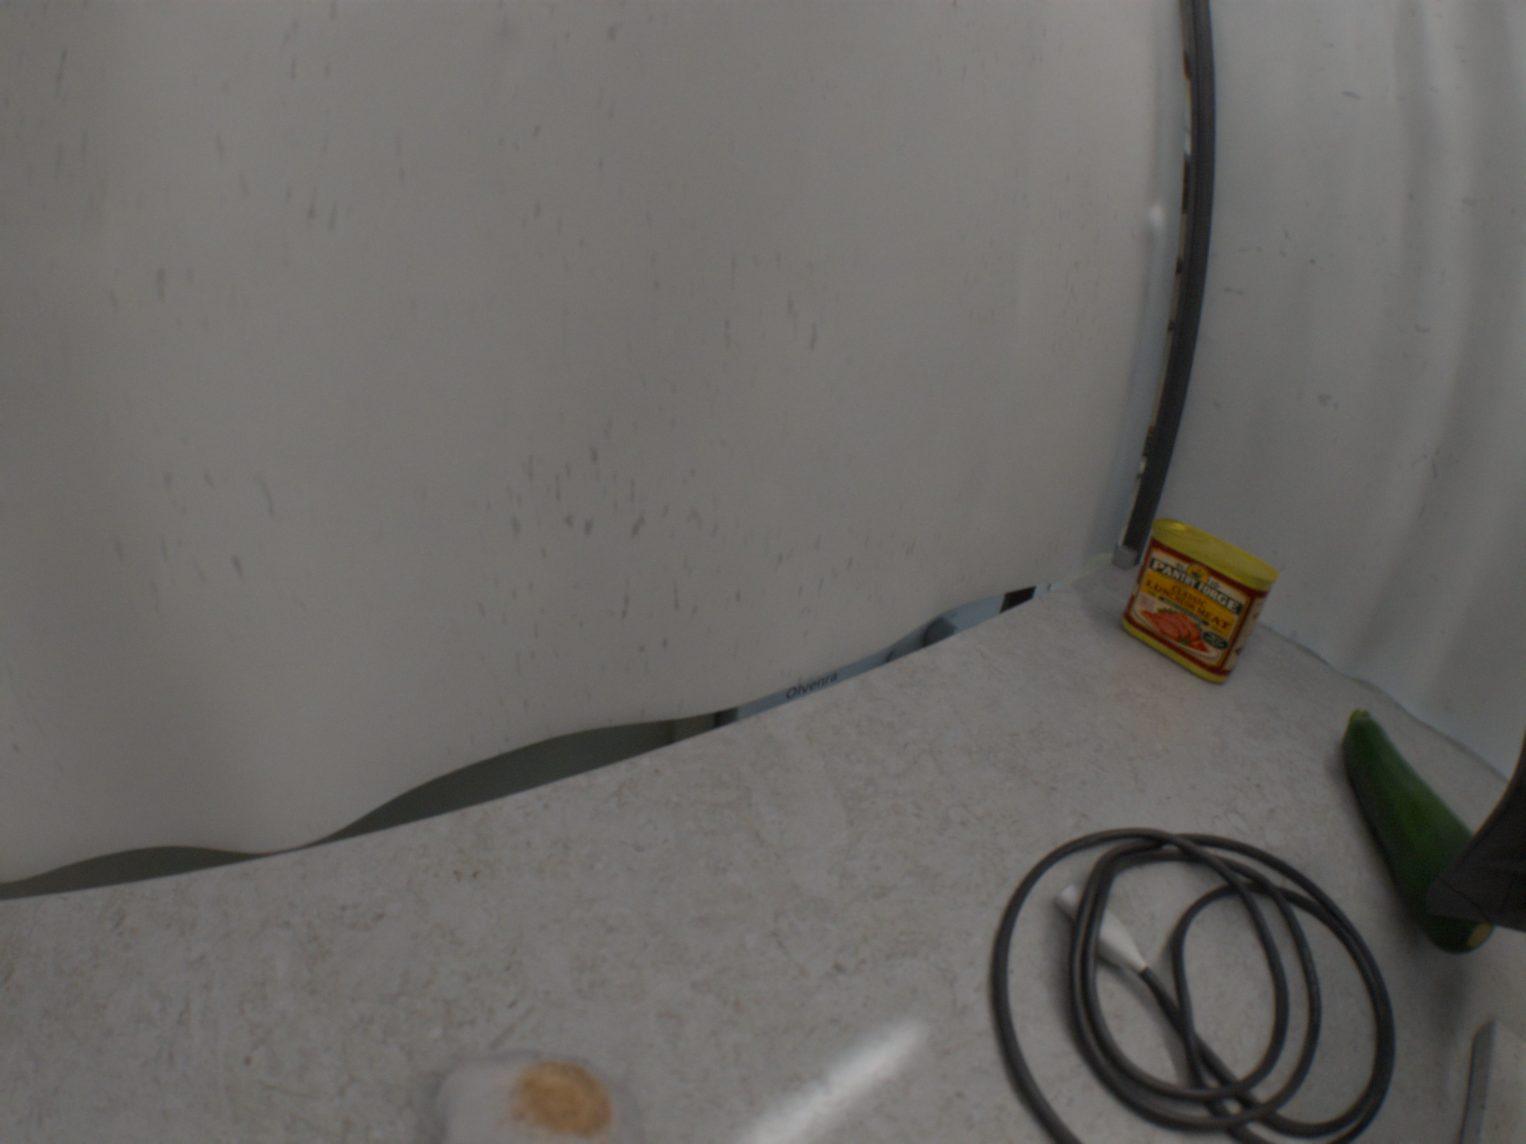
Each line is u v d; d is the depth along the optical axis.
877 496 0.268
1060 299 0.299
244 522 0.132
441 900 0.166
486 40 0.115
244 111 0.084
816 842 0.204
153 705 0.127
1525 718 0.137
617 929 0.166
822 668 0.302
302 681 0.161
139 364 0.093
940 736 0.260
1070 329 0.314
